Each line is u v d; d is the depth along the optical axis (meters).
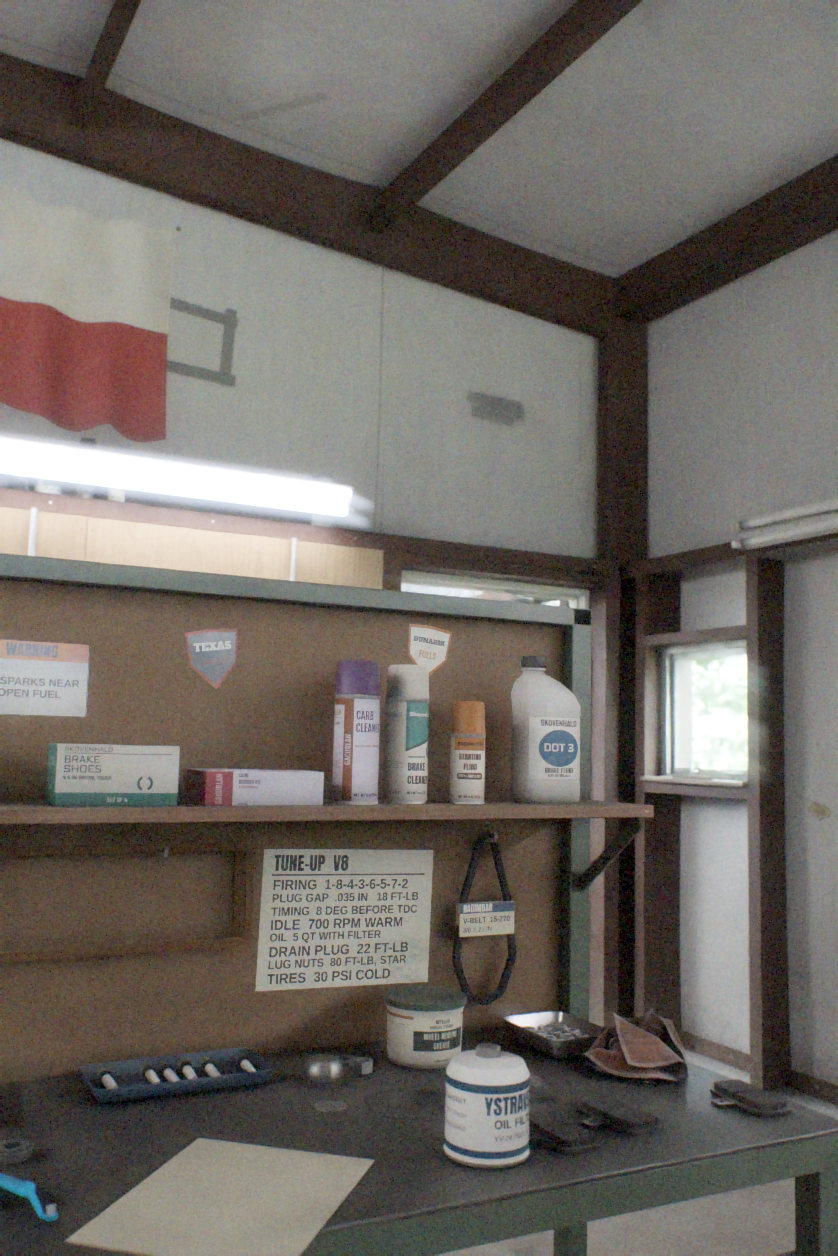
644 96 4.027
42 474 3.875
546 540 5.289
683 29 3.674
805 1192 1.347
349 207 4.818
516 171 4.608
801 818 4.461
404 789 1.588
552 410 5.375
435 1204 1.079
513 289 5.187
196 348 4.552
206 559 4.284
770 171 4.427
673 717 5.068
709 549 4.756
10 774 1.453
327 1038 1.625
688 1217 3.162
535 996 1.796
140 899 1.517
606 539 5.315
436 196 4.890
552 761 1.692
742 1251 2.955
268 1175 1.135
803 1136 1.300
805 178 4.415
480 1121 1.177
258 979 1.584
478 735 1.627
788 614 4.611
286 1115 1.324
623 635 5.313
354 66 4.018
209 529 4.299
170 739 1.555
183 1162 1.164
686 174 4.492
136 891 1.515
